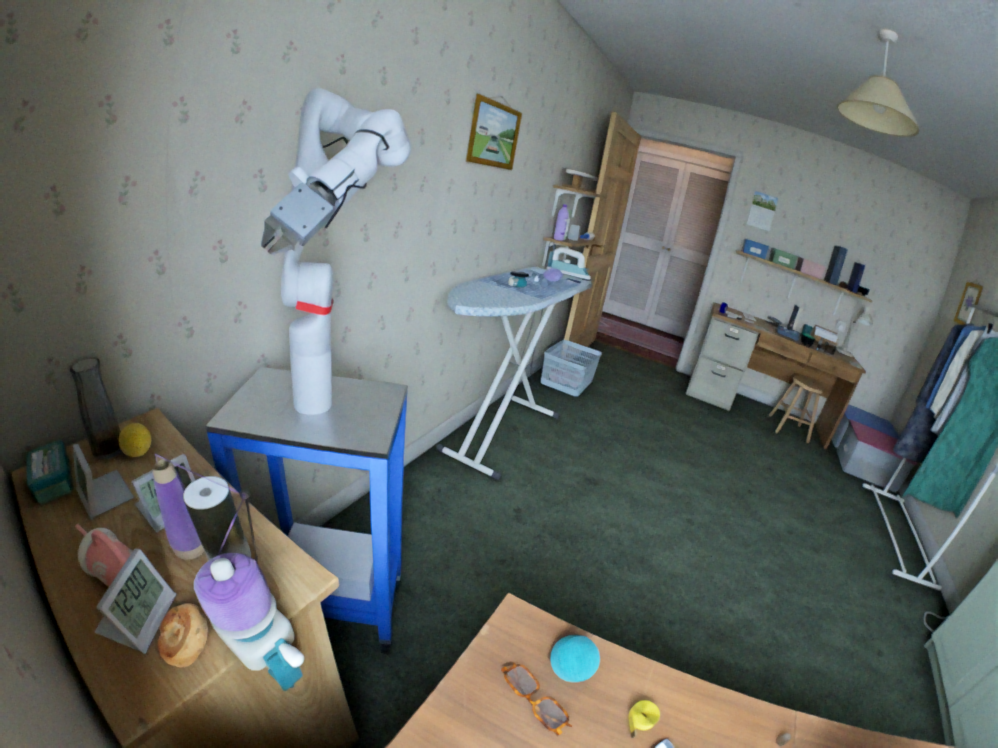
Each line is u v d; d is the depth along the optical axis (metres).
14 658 0.178
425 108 1.356
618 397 3.195
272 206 1.011
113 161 0.593
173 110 0.661
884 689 1.067
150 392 0.857
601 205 3.018
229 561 0.420
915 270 2.557
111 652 0.354
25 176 0.433
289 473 1.408
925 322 2.621
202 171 0.793
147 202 0.702
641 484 2.256
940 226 2.319
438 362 2.079
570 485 2.166
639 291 5.044
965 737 0.652
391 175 1.359
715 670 1.248
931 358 2.527
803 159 2.788
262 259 1.049
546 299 1.869
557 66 2.012
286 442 0.814
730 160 4.021
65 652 0.345
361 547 1.210
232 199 0.897
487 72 1.554
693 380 3.373
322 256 1.238
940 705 0.909
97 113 0.514
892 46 1.004
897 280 2.672
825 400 3.295
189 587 0.494
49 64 0.374
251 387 0.956
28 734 0.120
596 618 1.447
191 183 0.781
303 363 0.852
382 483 0.871
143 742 0.285
